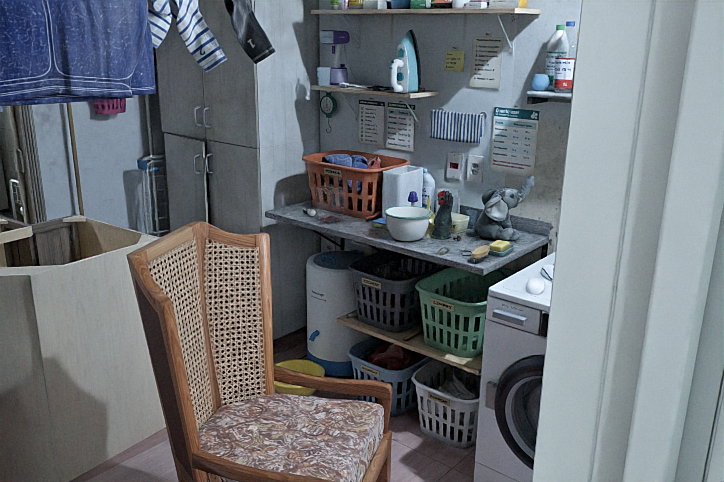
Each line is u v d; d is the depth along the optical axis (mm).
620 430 393
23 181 3552
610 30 346
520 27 2775
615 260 372
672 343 338
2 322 2428
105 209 3890
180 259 2109
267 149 3370
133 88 1802
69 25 1606
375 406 2274
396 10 2887
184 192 3767
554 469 428
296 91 3442
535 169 2873
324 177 3276
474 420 2861
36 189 3553
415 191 3089
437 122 3072
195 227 2193
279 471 1941
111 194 3900
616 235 368
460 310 2706
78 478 2693
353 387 2325
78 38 1630
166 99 3711
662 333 340
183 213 3823
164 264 2071
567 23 2513
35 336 2463
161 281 2012
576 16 2619
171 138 3749
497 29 2843
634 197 358
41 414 2557
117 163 3889
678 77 331
